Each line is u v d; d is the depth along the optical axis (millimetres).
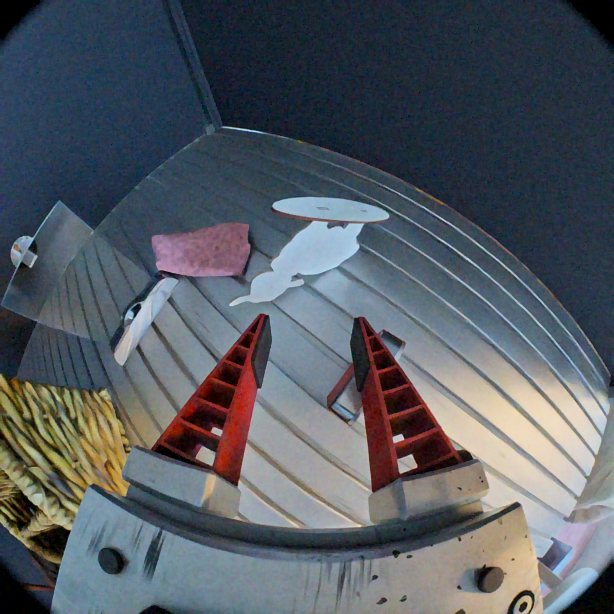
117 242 351
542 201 155
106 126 255
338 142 345
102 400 205
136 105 276
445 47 96
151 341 258
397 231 285
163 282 267
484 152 180
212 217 331
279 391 223
